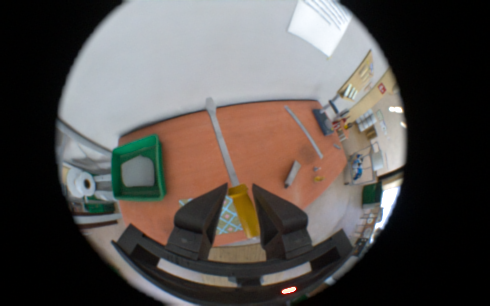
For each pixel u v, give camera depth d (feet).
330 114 3.212
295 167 1.014
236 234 0.748
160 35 0.315
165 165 0.958
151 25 0.200
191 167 0.986
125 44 0.192
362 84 0.938
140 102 0.767
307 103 1.581
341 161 1.168
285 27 0.404
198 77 0.822
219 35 0.483
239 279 0.443
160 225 0.676
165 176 0.913
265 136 1.194
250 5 0.240
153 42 0.336
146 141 0.924
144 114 0.943
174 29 0.323
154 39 0.318
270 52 0.691
